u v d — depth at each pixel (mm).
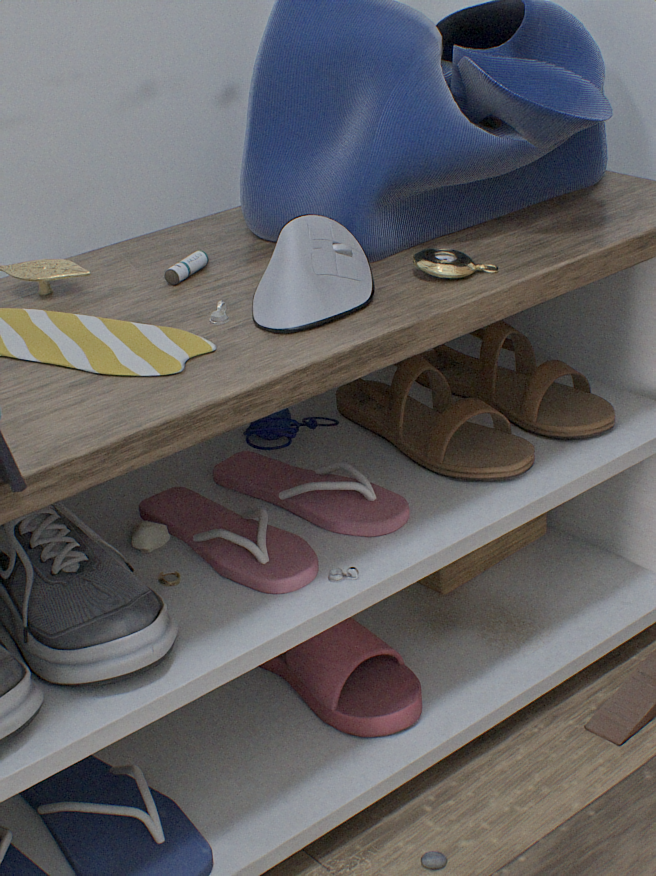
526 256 1150
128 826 1150
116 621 997
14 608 1068
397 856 1188
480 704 1287
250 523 1193
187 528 1192
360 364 1014
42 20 1164
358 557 1158
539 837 1196
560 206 1265
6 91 1163
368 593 1117
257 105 1199
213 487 1286
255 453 1312
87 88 1211
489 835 1203
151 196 1287
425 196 1189
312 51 1162
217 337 1035
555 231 1203
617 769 1268
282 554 1143
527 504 1219
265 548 1136
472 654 1359
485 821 1219
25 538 1062
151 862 1110
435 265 1102
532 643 1368
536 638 1375
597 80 1223
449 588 1455
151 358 999
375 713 1246
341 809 1177
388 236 1162
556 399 1377
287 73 1177
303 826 1156
